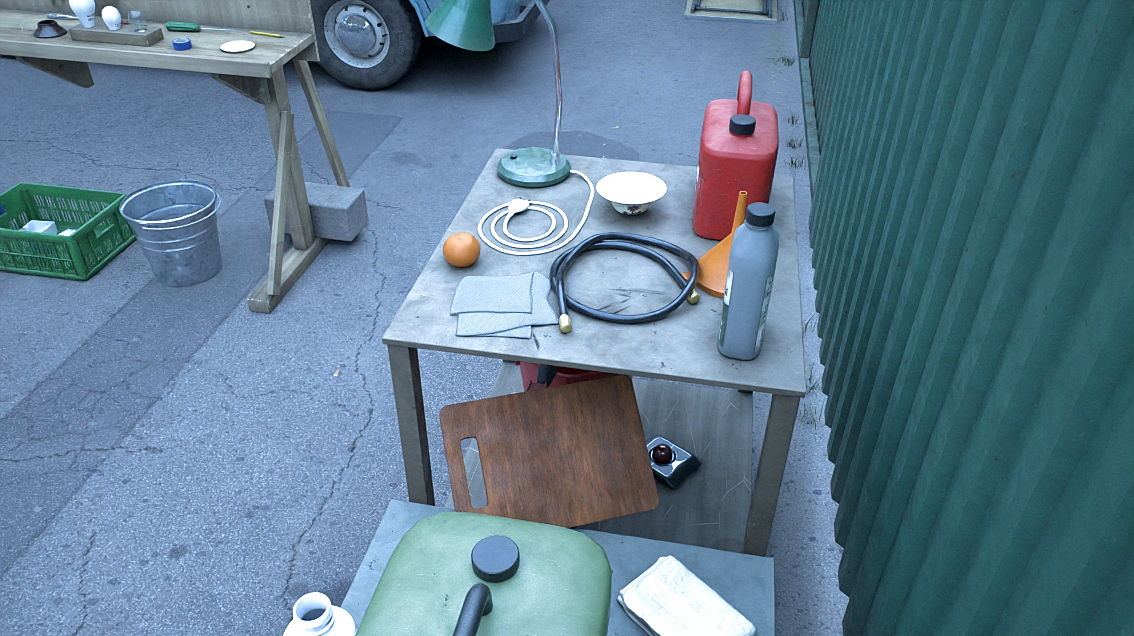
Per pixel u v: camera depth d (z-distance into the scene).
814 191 2.926
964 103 1.279
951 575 1.127
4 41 2.265
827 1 3.774
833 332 2.196
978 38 1.249
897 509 1.420
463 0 1.541
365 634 0.899
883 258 1.721
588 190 1.691
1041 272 0.919
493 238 1.536
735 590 1.290
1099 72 0.861
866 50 2.221
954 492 1.115
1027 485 0.890
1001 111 1.143
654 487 1.411
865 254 1.897
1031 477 0.883
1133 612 0.667
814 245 2.760
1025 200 0.989
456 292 1.387
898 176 1.662
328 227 2.875
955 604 1.063
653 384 2.075
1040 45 1.002
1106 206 0.811
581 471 1.397
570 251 1.479
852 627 1.619
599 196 1.671
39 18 2.448
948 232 1.281
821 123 3.454
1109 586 0.740
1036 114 1.016
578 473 1.395
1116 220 0.806
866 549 1.562
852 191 2.182
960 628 1.037
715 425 1.961
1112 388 0.772
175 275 2.708
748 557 1.340
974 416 1.123
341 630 1.025
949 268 1.288
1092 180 0.825
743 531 1.712
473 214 1.606
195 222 2.609
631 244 1.499
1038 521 0.882
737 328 1.227
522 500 1.367
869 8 2.276
